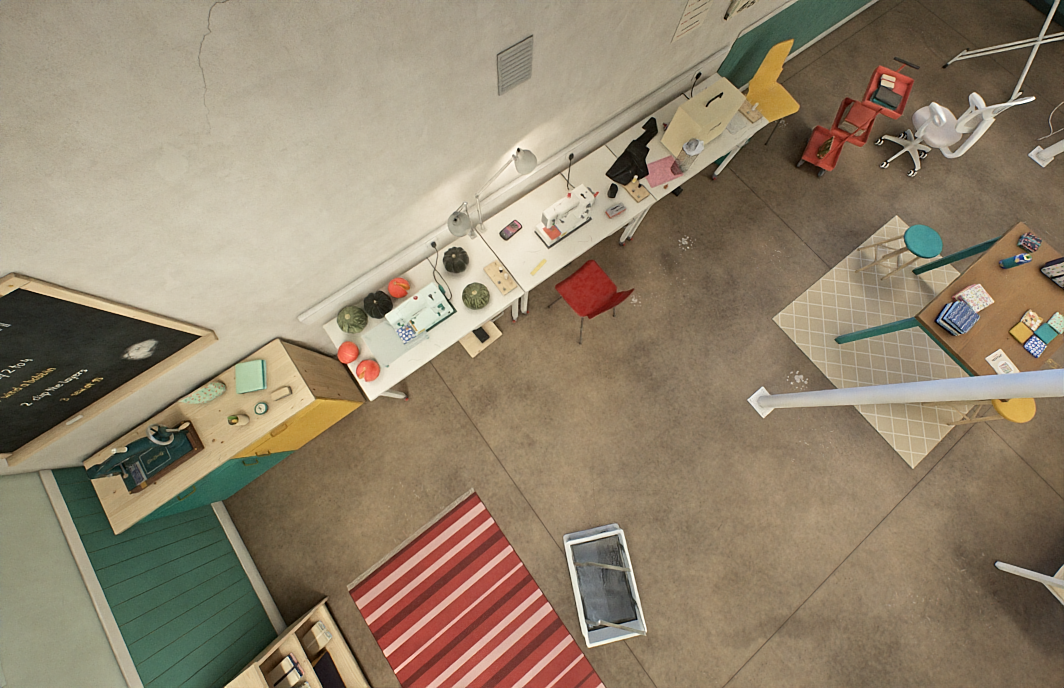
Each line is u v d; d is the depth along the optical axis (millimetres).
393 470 2909
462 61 1532
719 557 2814
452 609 2679
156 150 1120
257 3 993
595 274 2872
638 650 2650
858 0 3915
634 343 3218
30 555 1716
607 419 3050
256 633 2410
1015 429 3116
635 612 2652
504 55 1630
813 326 3294
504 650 2625
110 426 2012
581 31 1811
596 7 1746
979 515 2937
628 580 2692
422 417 3016
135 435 2119
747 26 2849
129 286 1422
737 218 3555
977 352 2480
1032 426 3126
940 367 3230
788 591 2768
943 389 1758
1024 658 2699
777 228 3539
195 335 1835
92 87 929
